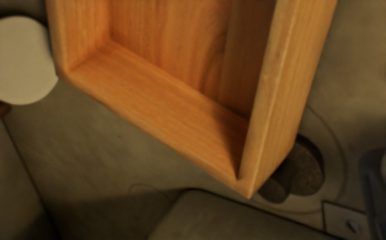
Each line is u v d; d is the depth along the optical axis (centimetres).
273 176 38.6
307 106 38.2
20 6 48.4
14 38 45.5
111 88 40.2
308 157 39.0
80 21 39.4
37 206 68.4
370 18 32.1
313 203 43.6
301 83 33.2
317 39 31.4
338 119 37.5
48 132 58.6
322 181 39.6
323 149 39.8
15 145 64.1
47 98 54.8
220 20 35.5
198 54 38.4
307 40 30.0
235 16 34.6
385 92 34.4
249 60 36.0
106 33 42.5
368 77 34.4
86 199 63.0
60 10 37.2
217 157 37.2
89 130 54.3
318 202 43.3
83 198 63.2
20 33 45.8
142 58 42.1
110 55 42.1
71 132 56.2
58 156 60.5
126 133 51.3
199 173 49.1
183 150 37.7
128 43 42.1
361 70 34.3
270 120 31.7
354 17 32.5
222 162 37.0
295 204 44.8
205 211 48.0
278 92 30.3
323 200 42.8
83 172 59.7
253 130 32.6
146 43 40.9
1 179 63.5
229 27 35.4
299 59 30.5
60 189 64.8
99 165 57.2
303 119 39.1
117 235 64.1
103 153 55.4
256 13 33.5
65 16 37.9
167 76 41.2
